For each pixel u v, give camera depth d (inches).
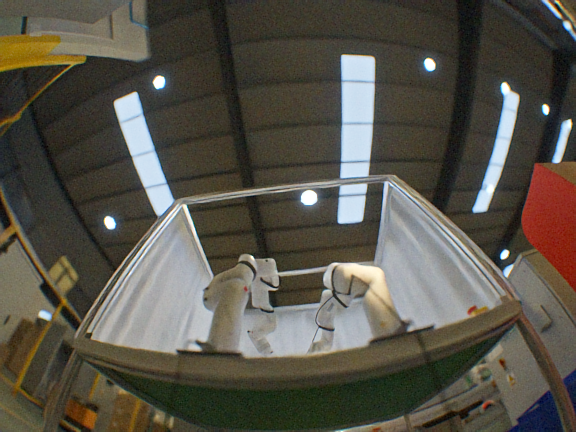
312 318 74.79
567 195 12.43
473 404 30.51
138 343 30.96
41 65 19.10
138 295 33.97
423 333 15.36
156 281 41.59
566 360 15.42
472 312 18.78
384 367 15.05
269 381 15.52
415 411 58.42
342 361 15.03
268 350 41.11
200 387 20.00
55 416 8.91
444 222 31.04
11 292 38.45
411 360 14.94
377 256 63.45
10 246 41.12
